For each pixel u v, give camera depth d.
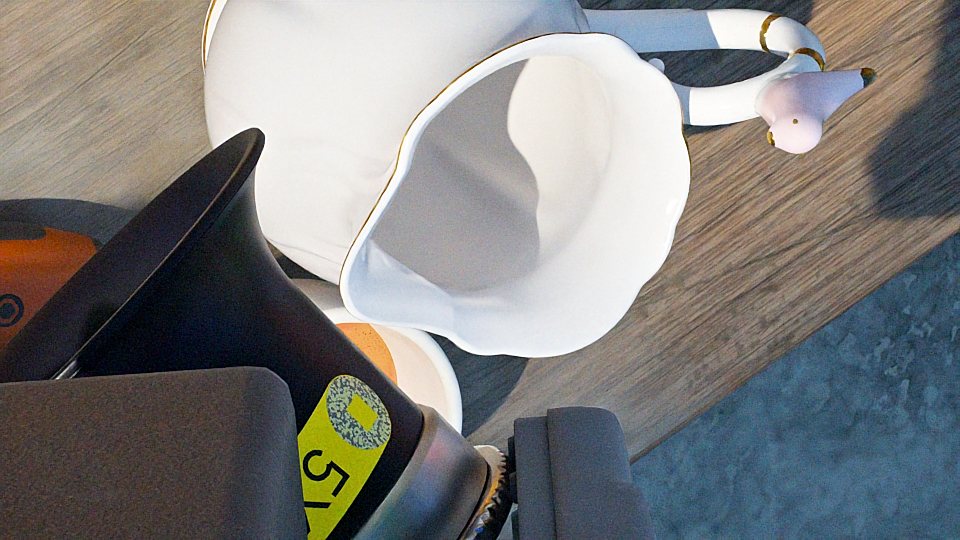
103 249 0.283
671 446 1.807
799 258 0.685
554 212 0.564
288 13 0.532
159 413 0.192
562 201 0.565
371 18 0.520
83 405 0.194
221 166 0.271
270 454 0.187
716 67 0.653
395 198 0.595
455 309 0.516
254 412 0.191
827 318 0.696
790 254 0.683
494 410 0.658
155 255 0.279
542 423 0.266
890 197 0.692
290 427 0.195
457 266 0.573
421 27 0.515
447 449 0.260
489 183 0.587
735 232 0.673
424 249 0.583
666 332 0.674
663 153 0.523
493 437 0.661
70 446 0.188
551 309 0.527
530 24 0.517
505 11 0.519
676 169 0.524
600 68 0.514
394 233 0.588
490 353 0.518
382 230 0.588
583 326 0.525
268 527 0.177
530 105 0.588
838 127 0.676
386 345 0.603
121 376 0.199
